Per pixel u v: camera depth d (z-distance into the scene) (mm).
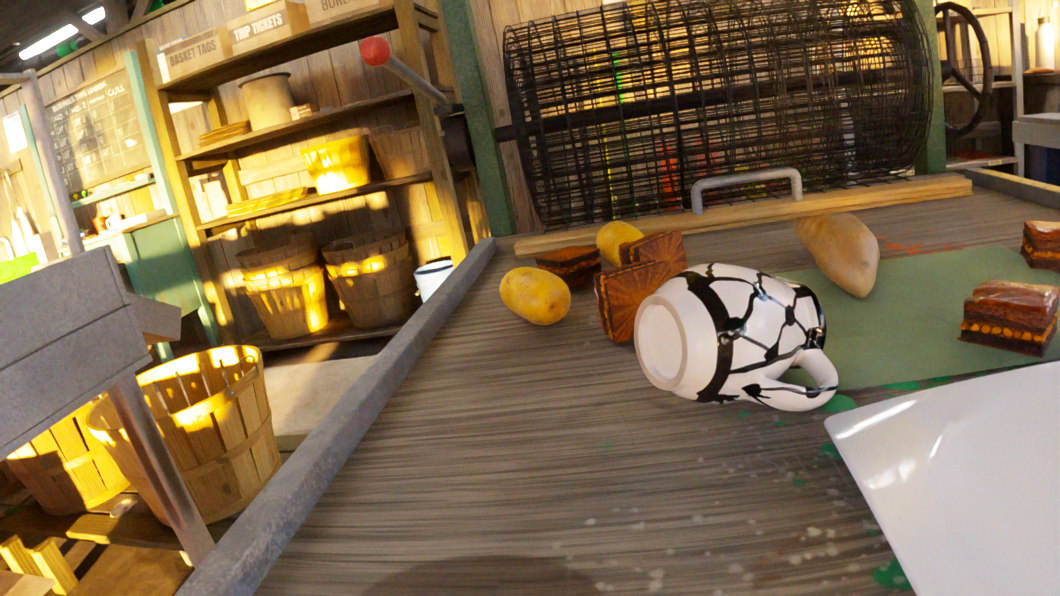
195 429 1123
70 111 3252
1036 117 808
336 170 2702
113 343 766
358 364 2801
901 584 185
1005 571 160
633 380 401
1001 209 588
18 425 589
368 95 2996
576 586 232
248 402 1241
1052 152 807
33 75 701
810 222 545
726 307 297
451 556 265
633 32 765
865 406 283
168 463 868
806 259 566
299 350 3197
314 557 279
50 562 1354
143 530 1203
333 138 3103
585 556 248
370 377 444
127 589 1387
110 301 771
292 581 263
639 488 287
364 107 2566
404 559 268
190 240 2827
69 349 686
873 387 320
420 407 427
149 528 1208
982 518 186
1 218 3683
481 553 263
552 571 243
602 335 489
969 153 2434
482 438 367
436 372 484
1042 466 199
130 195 3423
